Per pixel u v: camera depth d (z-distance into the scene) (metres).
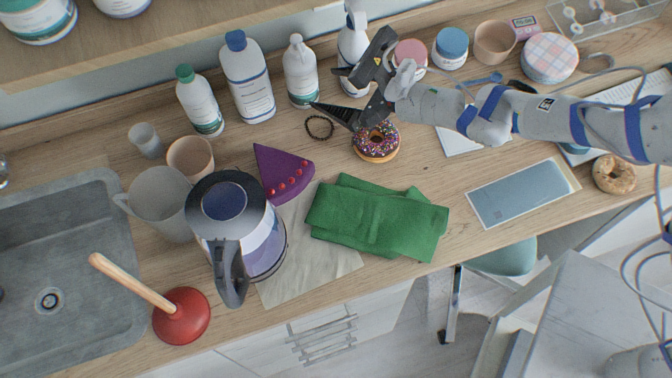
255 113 1.184
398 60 1.211
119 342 1.040
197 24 0.835
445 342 1.869
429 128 1.214
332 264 1.095
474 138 0.918
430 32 1.317
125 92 1.205
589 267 1.207
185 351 1.033
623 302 1.176
